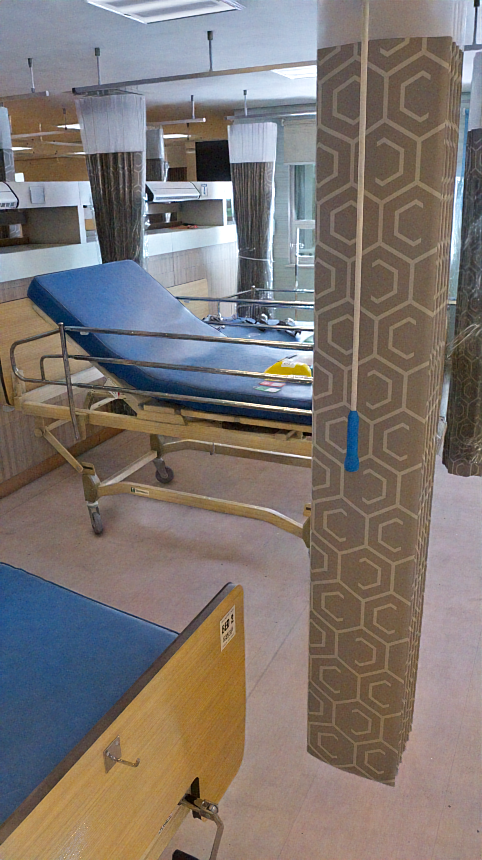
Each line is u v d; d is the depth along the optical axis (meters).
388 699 1.634
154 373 3.168
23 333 3.605
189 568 3.356
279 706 2.433
